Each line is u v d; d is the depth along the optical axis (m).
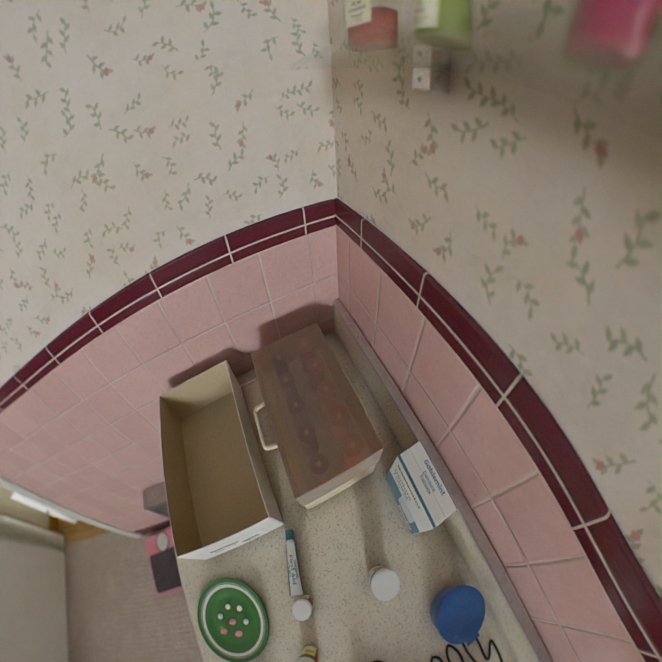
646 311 0.062
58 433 0.377
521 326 0.173
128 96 0.171
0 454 0.264
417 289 0.295
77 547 0.823
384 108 0.226
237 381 0.543
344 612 0.296
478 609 0.225
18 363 0.240
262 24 0.191
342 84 0.269
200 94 0.225
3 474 0.290
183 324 0.433
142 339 0.401
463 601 0.239
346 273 0.501
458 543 0.325
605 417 0.102
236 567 0.343
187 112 0.232
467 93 0.130
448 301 0.248
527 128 0.102
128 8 0.097
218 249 0.381
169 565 0.859
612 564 0.077
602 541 0.091
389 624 0.276
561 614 0.124
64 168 0.167
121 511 0.736
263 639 0.261
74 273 0.259
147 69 0.163
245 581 0.329
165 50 0.159
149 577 0.838
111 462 0.543
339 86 0.277
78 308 0.293
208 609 0.286
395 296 0.354
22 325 0.221
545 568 0.159
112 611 0.658
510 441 0.208
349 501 0.410
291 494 0.424
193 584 0.316
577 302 0.115
